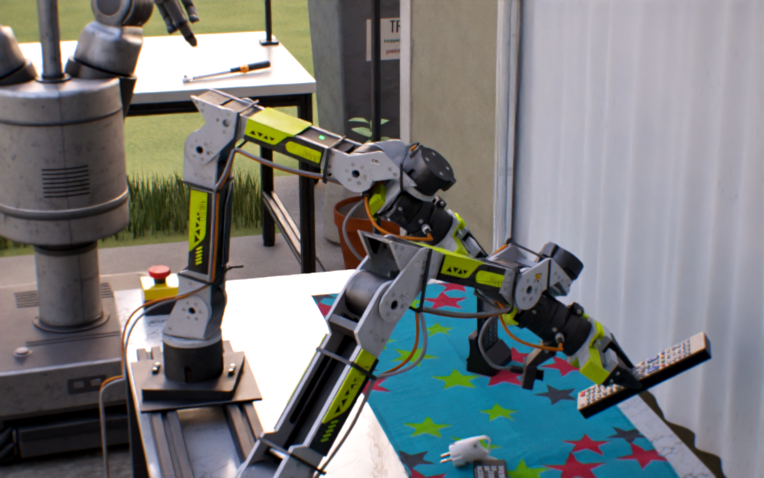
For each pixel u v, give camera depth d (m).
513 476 2.135
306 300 2.788
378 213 2.108
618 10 2.371
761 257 1.996
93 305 4.004
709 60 2.098
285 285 2.862
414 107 3.895
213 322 2.335
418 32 3.777
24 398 3.756
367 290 1.758
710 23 2.083
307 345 2.588
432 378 2.455
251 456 1.741
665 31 2.222
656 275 2.338
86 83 3.767
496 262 1.940
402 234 4.095
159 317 2.709
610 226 2.483
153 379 2.310
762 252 1.992
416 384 2.433
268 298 2.798
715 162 2.105
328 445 1.744
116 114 3.825
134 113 4.402
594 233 2.572
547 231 2.821
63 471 3.821
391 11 5.523
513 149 2.941
